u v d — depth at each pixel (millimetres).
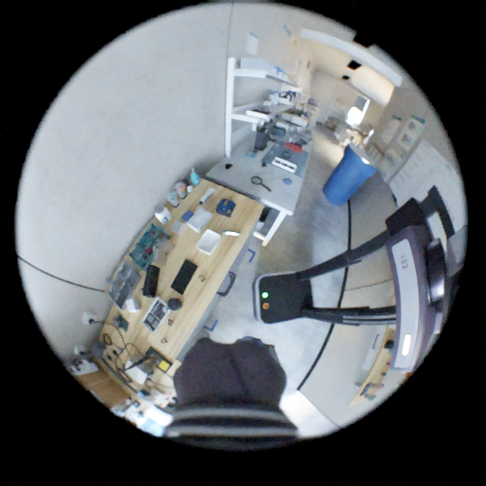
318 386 488
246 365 52
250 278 1337
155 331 366
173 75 264
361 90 1980
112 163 307
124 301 397
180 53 181
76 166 166
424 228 127
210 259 557
